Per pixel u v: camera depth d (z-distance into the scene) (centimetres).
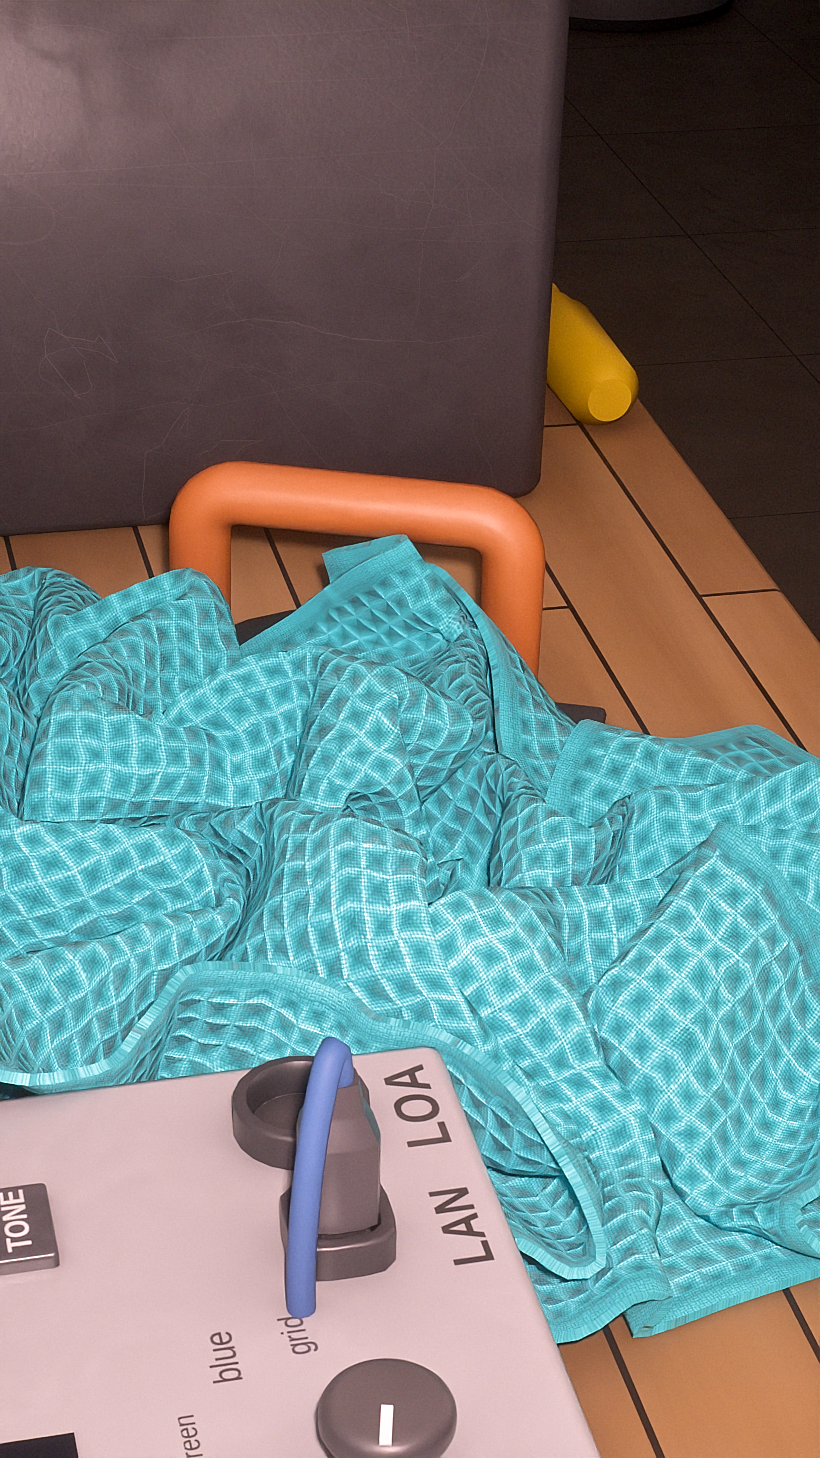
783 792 70.3
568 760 73.9
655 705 82.4
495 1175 62.3
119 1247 53.5
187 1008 60.6
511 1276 53.0
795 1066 64.6
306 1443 49.2
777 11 450.0
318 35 84.0
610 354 98.6
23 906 66.0
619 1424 56.9
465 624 77.3
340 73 84.8
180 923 64.7
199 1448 49.1
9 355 86.9
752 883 64.3
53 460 89.1
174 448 89.8
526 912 62.9
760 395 316.9
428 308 89.4
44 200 84.7
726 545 91.6
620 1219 59.6
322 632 79.5
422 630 77.7
